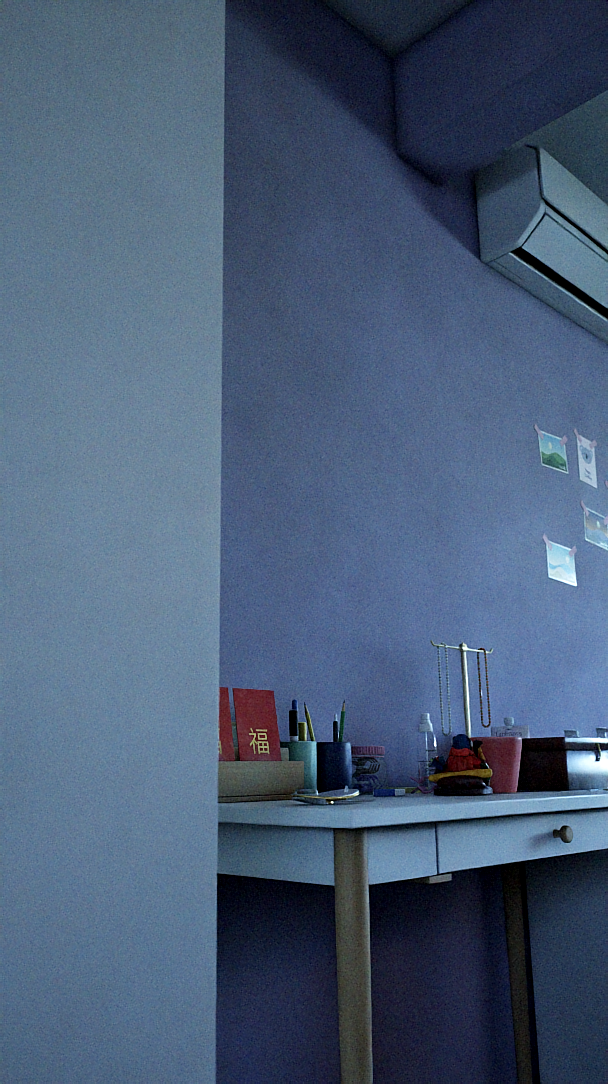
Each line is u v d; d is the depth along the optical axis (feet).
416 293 7.293
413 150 7.420
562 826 4.548
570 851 4.663
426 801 4.129
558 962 6.348
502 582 7.380
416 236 7.459
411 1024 5.646
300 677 5.538
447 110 7.151
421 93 7.397
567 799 4.567
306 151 6.609
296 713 5.027
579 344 9.297
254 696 4.828
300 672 5.546
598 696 8.157
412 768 6.126
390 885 5.752
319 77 6.907
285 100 6.547
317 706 5.594
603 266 8.612
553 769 5.597
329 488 6.070
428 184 7.757
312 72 6.854
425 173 7.710
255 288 5.927
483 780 4.927
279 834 3.844
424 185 7.706
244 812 3.879
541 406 8.446
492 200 8.154
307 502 5.888
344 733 5.719
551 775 5.600
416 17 7.315
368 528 6.283
